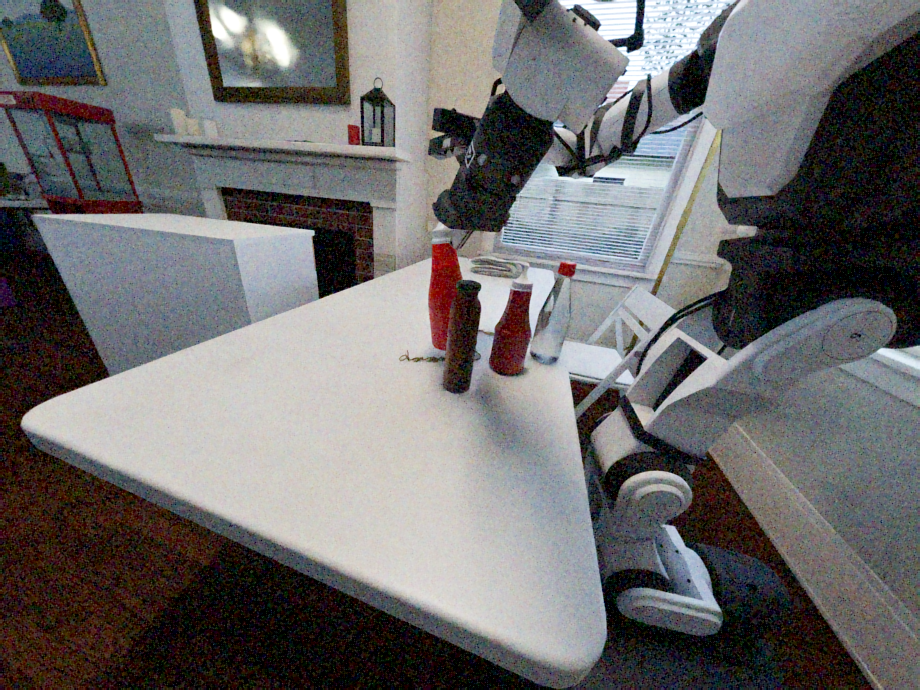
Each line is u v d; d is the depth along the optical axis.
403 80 1.539
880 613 0.775
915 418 0.798
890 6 0.230
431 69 1.788
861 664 0.787
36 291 2.591
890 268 0.340
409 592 0.249
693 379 0.443
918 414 0.794
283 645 0.727
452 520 0.310
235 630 0.744
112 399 0.426
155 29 2.203
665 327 0.550
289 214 1.962
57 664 0.666
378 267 1.877
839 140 0.286
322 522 0.295
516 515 0.321
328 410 0.448
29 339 1.877
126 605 0.767
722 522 1.152
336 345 0.643
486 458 0.391
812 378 1.092
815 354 0.366
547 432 0.450
